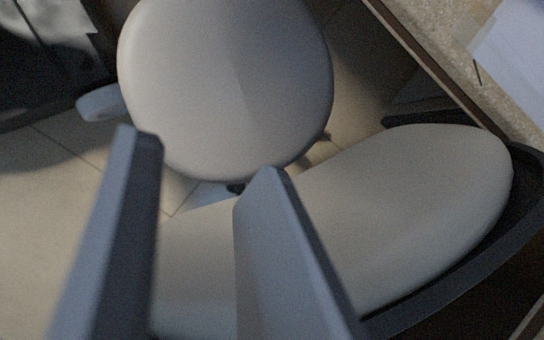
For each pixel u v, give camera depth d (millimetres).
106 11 897
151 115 452
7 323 946
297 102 493
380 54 1085
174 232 307
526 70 287
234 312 202
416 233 223
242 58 460
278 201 61
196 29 444
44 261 944
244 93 467
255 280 61
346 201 285
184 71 449
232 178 493
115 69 740
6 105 730
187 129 463
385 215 249
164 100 451
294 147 505
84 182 938
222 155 479
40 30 707
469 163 259
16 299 942
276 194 62
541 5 282
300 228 56
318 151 1082
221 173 485
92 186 944
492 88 283
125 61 439
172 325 205
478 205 229
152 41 438
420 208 241
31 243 931
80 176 934
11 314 945
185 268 244
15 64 724
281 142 496
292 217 58
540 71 291
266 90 477
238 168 489
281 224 57
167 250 273
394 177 289
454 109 476
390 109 645
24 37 722
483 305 985
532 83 291
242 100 468
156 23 437
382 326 208
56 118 903
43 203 924
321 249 54
